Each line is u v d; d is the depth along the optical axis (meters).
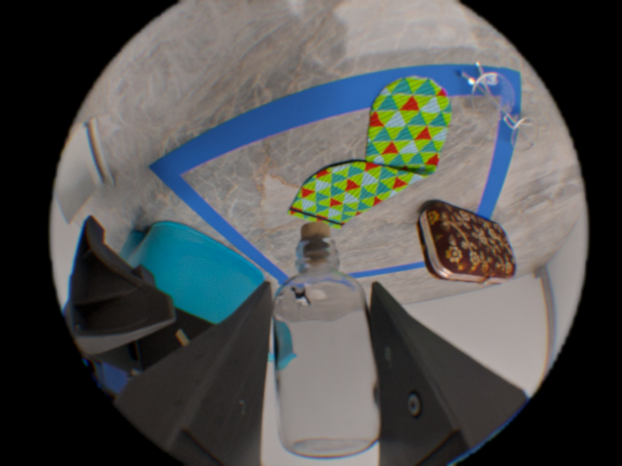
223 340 0.052
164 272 0.268
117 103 0.142
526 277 0.552
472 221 0.276
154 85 0.142
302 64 0.149
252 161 0.233
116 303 0.078
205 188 0.265
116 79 0.114
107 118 0.152
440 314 0.626
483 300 0.590
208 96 0.166
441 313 0.626
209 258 0.338
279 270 0.462
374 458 0.425
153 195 0.271
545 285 0.479
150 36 0.091
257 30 0.120
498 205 0.279
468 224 0.268
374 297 0.084
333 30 0.123
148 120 0.174
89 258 0.090
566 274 0.356
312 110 0.185
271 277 0.495
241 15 0.106
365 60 0.144
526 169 0.212
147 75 0.130
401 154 0.218
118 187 0.249
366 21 0.114
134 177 0.238
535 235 0.348
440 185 0.256
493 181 0.240
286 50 0.138
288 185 0.265
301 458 0.481
